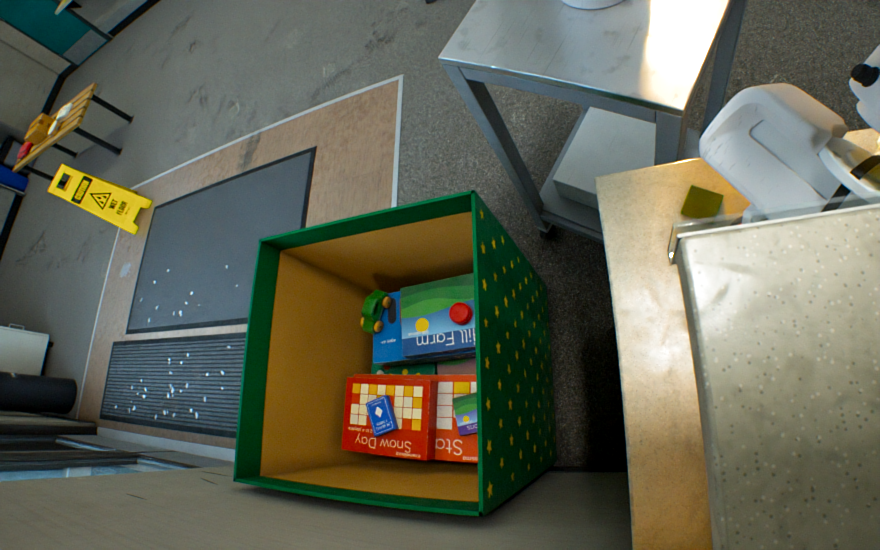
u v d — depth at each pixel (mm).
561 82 585
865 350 98
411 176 1771
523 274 1077
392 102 1964
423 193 1716
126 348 2292
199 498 705
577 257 1377
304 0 2710
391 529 591
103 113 3847
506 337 845
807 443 97
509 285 926
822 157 223
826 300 106
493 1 691
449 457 1015
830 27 1227
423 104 1879
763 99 241
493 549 497
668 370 424
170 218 2498
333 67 2269
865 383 95
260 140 2329
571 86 581
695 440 391
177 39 3562
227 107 2644
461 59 674
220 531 526
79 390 2425
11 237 4104
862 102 188
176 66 3327
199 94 2912
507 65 630
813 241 112
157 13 4185
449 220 898
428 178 1730
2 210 4084
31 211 4011
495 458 684
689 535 364
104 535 452
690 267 126
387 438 1044
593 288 1323
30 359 2611
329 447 1100
